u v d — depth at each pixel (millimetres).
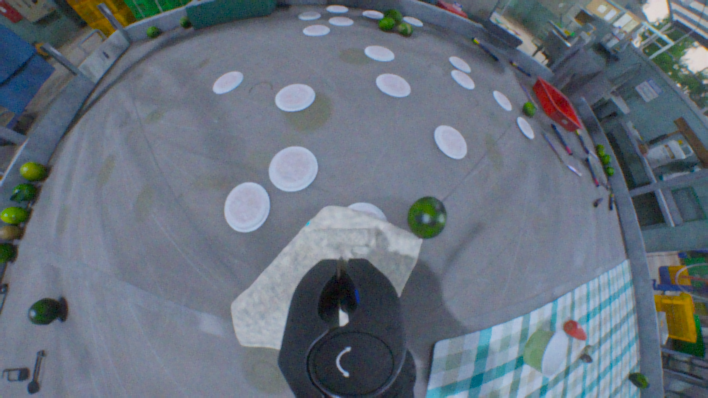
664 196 494
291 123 314
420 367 229
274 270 222
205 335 206
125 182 245
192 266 234
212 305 223
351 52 388
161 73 335
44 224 169
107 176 239
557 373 217
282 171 280
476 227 300
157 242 231
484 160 343
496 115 394
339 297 182
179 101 310
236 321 203
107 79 319
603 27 713
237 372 197
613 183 472
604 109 863
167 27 401
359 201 290
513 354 235
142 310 191
